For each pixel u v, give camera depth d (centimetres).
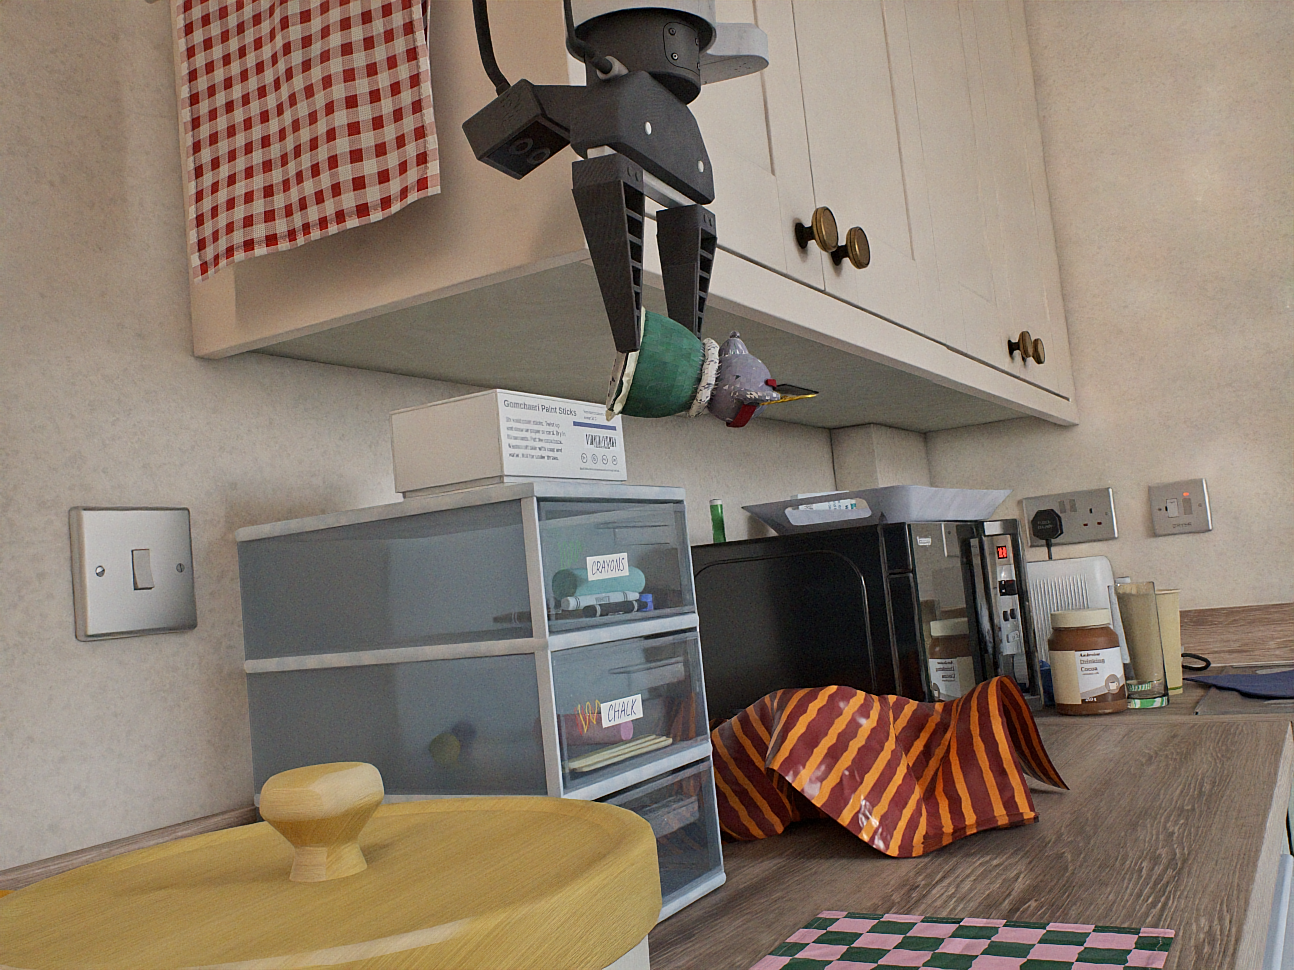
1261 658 181.8
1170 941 62.2
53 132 77.2
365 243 76.1
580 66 69.3
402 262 74.4
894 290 117.2
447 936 18.7
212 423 85.2
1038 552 201.2
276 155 73.0
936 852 86.2
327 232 70.8
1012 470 203.7
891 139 124.5
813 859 87.8
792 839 95.0
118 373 79.0
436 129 73.2
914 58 135.6
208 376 85.4
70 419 75.6
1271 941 79.0
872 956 64.6
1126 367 194.6
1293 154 182.9
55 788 71.5
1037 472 201.5
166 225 84.0
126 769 75.8
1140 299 193.7
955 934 66.8
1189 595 189.0
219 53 75.7
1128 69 195.4
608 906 21.1
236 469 86.5
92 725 74.1
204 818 79.1
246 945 19.5
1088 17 198.9
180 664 80.3
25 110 75.6
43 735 71.3
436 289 73.0
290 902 22.2
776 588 124.4
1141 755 116.0
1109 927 65.4
